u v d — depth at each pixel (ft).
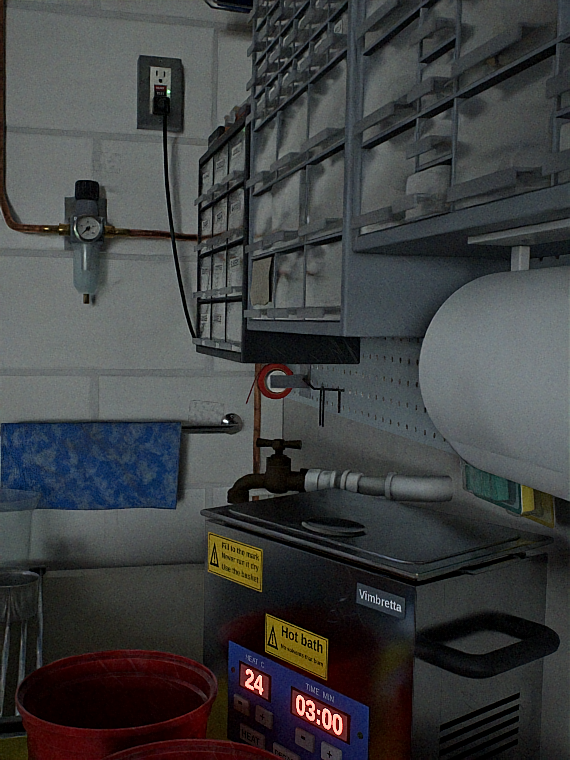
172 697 2.746
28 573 4.225
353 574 2.290
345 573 2.312
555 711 2.540
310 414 4.883
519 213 1.581
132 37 5.051
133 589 4.959
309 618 2.425
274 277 3.280
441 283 2.572
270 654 2.558
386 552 2.286
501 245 1.956
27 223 4.973
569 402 1.324
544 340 1.411
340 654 2.334
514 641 2.401
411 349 3.378
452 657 2.158
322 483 3.324
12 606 4.006
